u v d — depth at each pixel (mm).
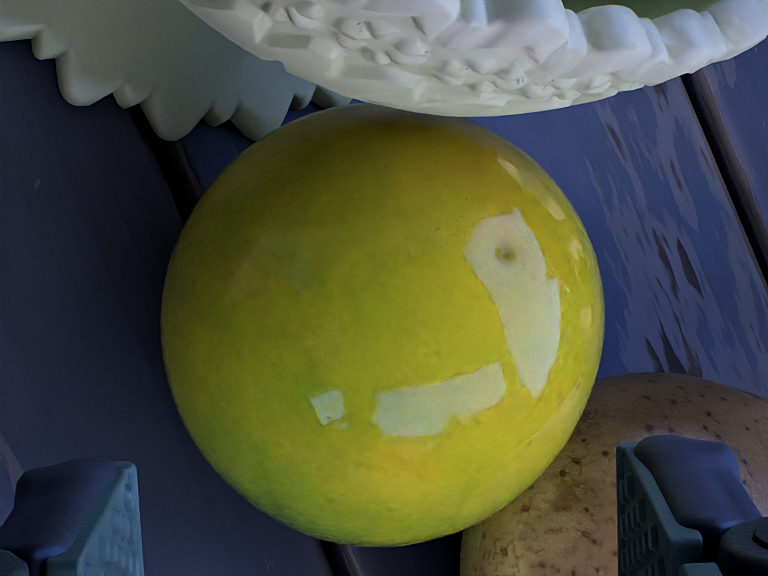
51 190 346
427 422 299
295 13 259
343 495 307
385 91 276
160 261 354
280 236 302
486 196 305
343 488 306
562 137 409
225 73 359
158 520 344
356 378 296
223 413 309
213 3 268
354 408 298
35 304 340
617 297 408
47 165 346
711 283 423
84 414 341
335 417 299
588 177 410
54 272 343
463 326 297
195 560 346
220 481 352
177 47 354
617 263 410
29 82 348
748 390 422
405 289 296
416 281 296
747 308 427
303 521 317
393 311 295
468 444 302
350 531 316
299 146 313
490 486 311
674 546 191
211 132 365
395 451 300
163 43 352
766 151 439
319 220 301
